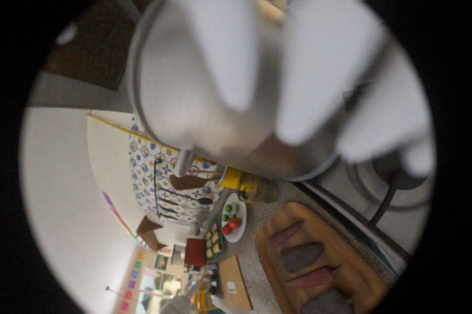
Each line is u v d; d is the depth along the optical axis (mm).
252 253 161
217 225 438
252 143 58
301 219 108
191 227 602
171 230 598
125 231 584
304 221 98
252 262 138
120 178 334
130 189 379
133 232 598
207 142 65
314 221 79
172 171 397
